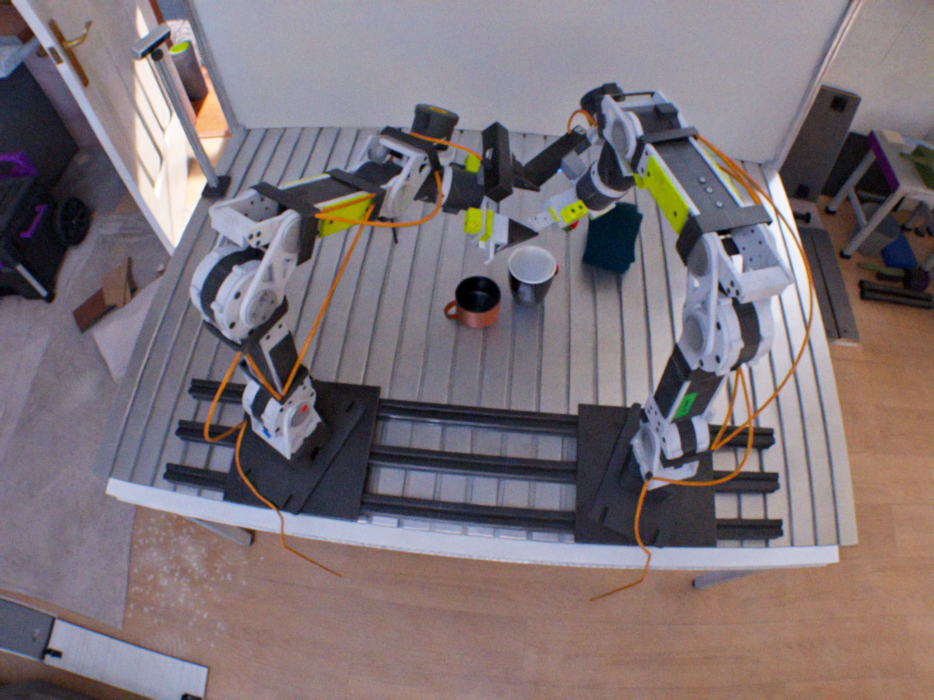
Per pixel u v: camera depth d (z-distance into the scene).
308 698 1.352
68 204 2.054
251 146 1.294
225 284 0.530
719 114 1.143
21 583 1.462
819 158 2.036
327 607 1.483
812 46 0.929
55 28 1.205
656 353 0.990
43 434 1.732
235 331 0.557
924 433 1.671
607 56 1.065
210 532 1.586
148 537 1.571
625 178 0.669
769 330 0.505
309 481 0.841
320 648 1.425
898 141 1.734
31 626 1.381
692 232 0.491
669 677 1.359
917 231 2.137
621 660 1.393
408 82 1.183
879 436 1.677
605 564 0.840
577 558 0.824
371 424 0.896
